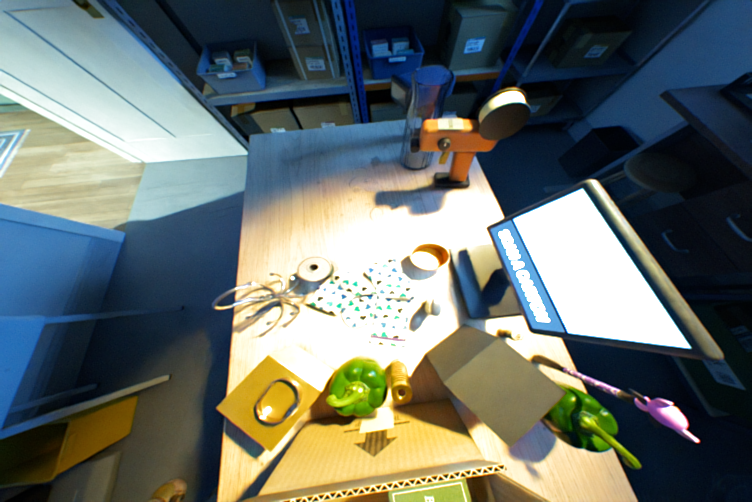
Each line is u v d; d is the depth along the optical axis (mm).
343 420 295
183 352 1153
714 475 910
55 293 1108
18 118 1956
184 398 1070
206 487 938
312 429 284
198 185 1597
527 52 1316
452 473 130
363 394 252
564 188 1453
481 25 989
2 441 854
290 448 252
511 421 211
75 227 1217
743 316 933
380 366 288
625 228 185
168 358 1143
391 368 307
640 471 921
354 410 248
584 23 1121
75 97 1156
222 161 1684
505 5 975
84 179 1649
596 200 200
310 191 470
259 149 524
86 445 874
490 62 1165
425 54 1247
